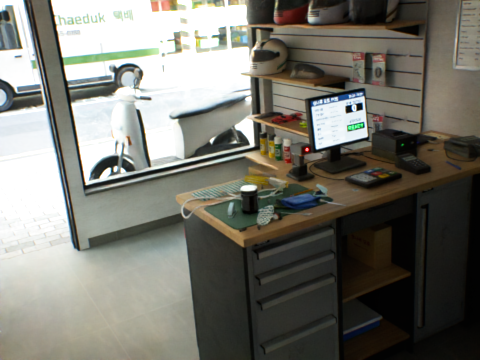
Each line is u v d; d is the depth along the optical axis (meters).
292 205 2.296
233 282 2.251
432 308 2.825
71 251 4.237
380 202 2.384
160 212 4.512
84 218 4.196
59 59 3.884
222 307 2.414
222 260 2.298
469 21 2.982
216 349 2.592
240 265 2.155
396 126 3.576
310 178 2.670
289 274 2.275
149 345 3.019
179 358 2.892
